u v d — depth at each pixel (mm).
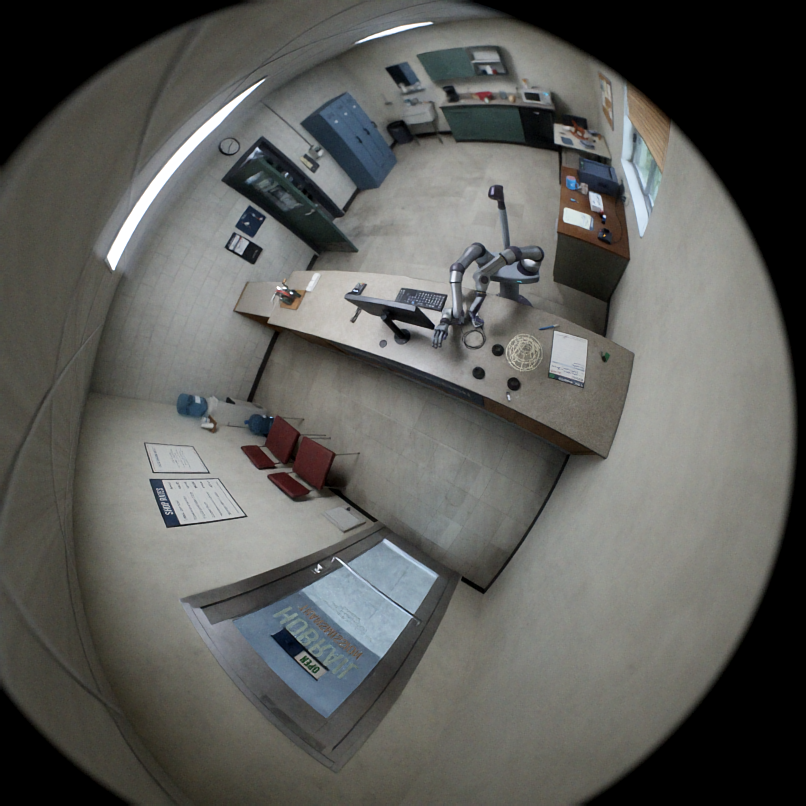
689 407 299
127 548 851
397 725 554
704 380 221
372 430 2759
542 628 638
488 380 1320
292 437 2723
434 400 2423
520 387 1216
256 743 332
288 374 3582
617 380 882
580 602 523
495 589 1619
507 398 1254
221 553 1245
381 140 2454
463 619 1432
